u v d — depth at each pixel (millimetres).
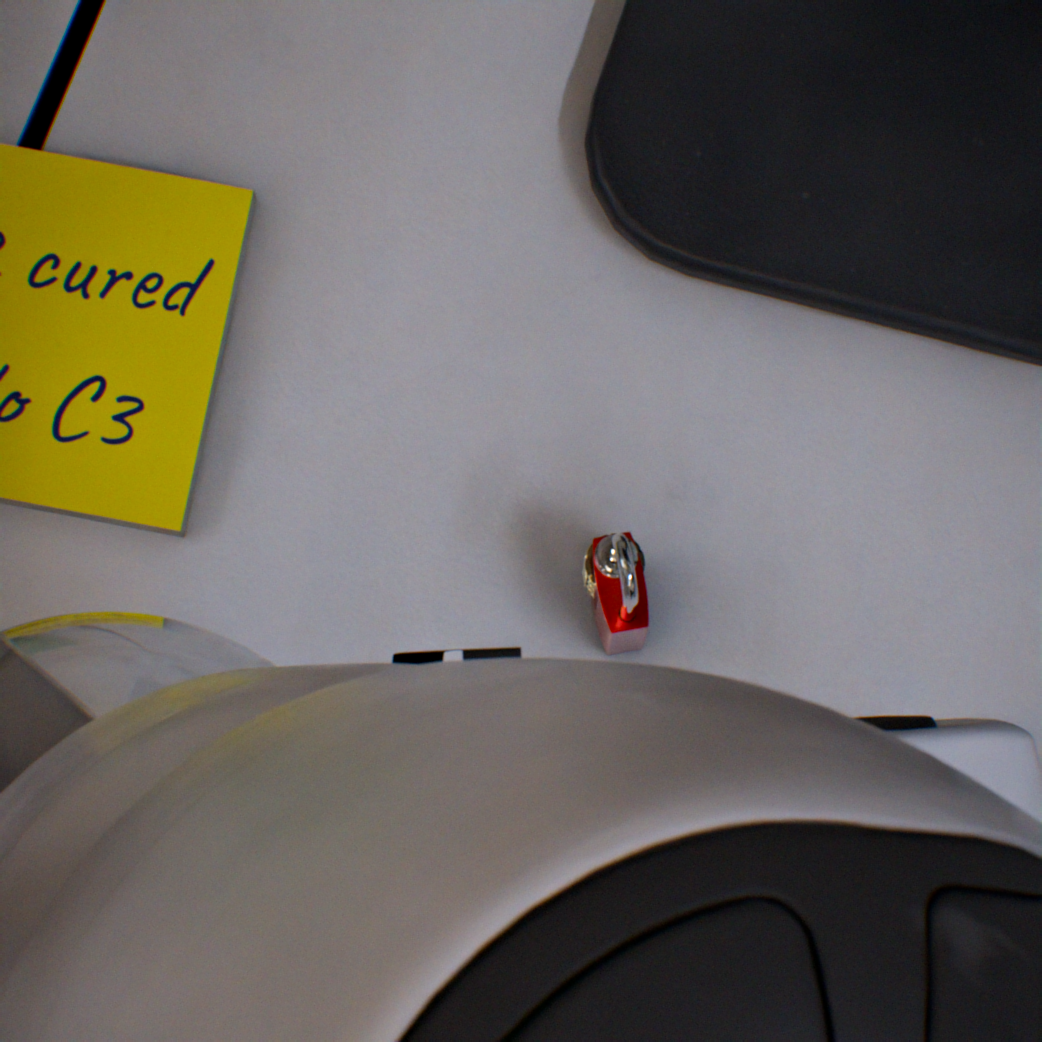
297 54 675
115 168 662
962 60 663
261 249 666
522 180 670
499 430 658
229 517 654
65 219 660
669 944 173
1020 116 661
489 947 173
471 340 662
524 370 661
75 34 681
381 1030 170
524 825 181
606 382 660
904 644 649
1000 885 186
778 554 653
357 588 651
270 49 675
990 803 195
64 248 659
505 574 652
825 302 654
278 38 676
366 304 664
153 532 653
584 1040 170
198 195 661
